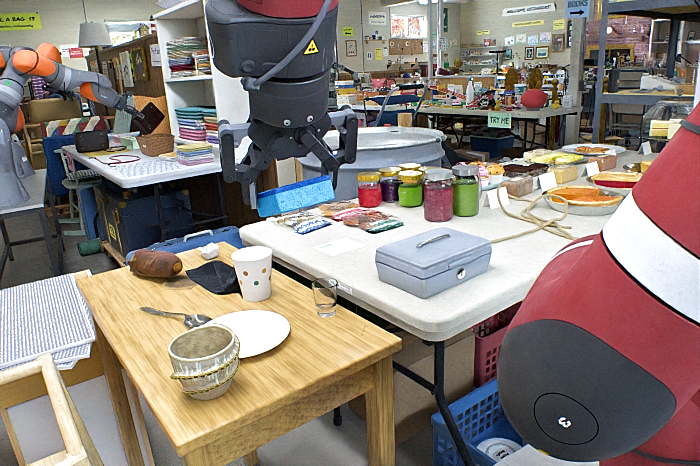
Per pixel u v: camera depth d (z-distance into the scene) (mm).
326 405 774
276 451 1575
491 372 1828
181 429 629
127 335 872
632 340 284
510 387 363
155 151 2758
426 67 12847
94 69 5378
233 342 683
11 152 2394
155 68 3818
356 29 11560
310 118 449
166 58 2910
